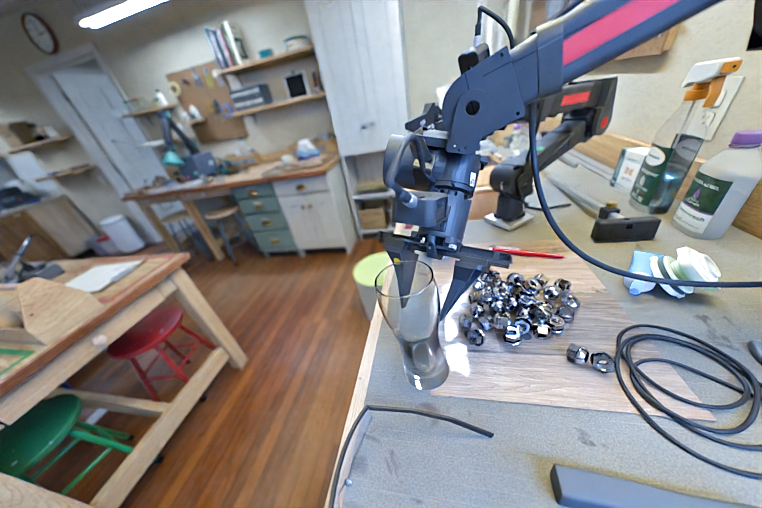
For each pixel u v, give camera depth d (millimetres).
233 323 1923
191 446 1222
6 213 3047
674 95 635
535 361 340
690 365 306
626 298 401
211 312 1354
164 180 2739
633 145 736
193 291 1259
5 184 3358
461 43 1882
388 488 261
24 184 3376
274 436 1192
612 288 422
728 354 308
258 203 2294
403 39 1825
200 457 1174
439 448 282
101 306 904
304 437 1165
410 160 297
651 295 397
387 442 295
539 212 674
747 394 264
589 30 202
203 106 2472
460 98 242
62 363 811
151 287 1069
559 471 230
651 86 701
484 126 255
